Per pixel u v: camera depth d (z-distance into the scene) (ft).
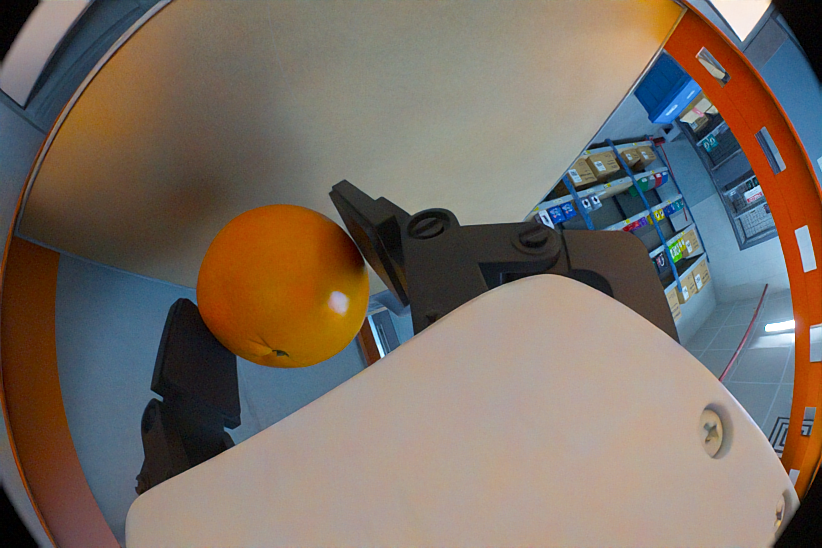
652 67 2.005
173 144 0.182
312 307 0.215
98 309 0.241
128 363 0.283
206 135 0.200
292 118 0.240
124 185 0.175
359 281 0.261
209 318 0.200
